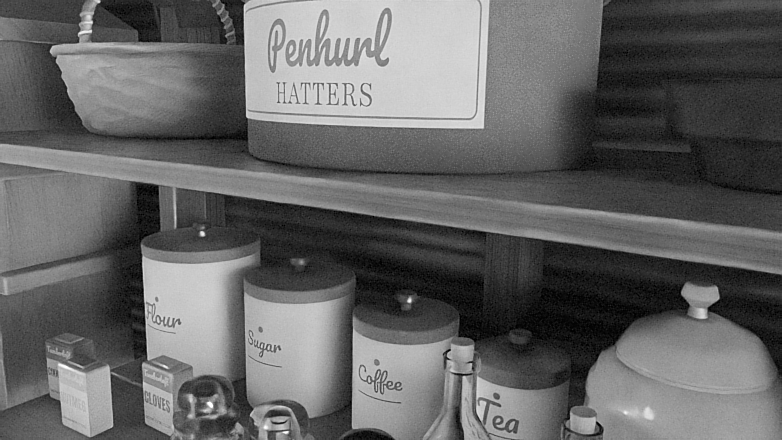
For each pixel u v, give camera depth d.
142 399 0.856
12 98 0.983
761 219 0.302
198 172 0.473
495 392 0.667
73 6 1.099
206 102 0.678
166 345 0.885
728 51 0.724
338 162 0.453
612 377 0.568
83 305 1.162
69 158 0.562
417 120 0.433
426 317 0.744
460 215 0.360
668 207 0.330
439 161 0.439
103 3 1.289
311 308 0.786
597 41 0.508
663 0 0.747
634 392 0.544
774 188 0.372
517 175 0.447
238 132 0.721
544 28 0.443
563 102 0.468
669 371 0.535
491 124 0.440
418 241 0.980
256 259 0.925
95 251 1.130
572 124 0.479
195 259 0.856
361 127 0.441
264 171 0.444
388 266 1.023
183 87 0.667
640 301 0.811
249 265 0.906
